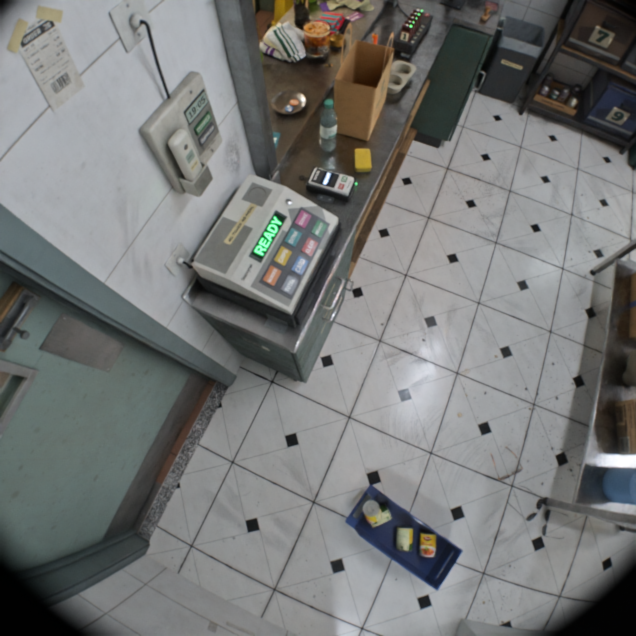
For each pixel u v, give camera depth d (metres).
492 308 2.121
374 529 1.691
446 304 2.134
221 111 0.927
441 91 2.176
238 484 1.778
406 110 1.492
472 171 2.508
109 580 1.284
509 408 1.903
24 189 0.516
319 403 1.928
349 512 1.725
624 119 2.364
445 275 2.205
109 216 0.713
